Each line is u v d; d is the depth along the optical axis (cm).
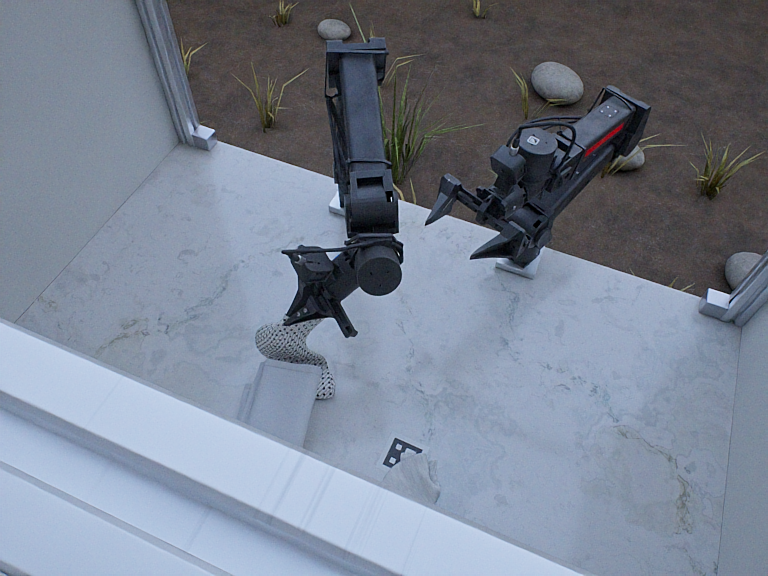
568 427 105.2
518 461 101.6
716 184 246.4
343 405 106.7
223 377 109.3
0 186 101.9
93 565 10.6
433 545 10.9
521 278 123.1
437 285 121.7
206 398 107.0
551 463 101.5
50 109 106.2
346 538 10.9
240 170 138.9
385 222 87.9
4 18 92.7
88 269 122.3
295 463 11.7
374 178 87.1
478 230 130.1
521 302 119.8
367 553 10.8
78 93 110.8
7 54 95.1
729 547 91.3
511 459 101.8
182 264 123.5
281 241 127.4
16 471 11.6
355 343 113.8
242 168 139.3
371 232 88.2
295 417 97.0
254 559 11.6
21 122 101.6
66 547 10.8
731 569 88.3
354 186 86.0
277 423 97.8
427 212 132.8
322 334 114.8
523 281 122.7
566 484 99.6
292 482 11.5
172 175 137.6
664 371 111.7
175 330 114.7
